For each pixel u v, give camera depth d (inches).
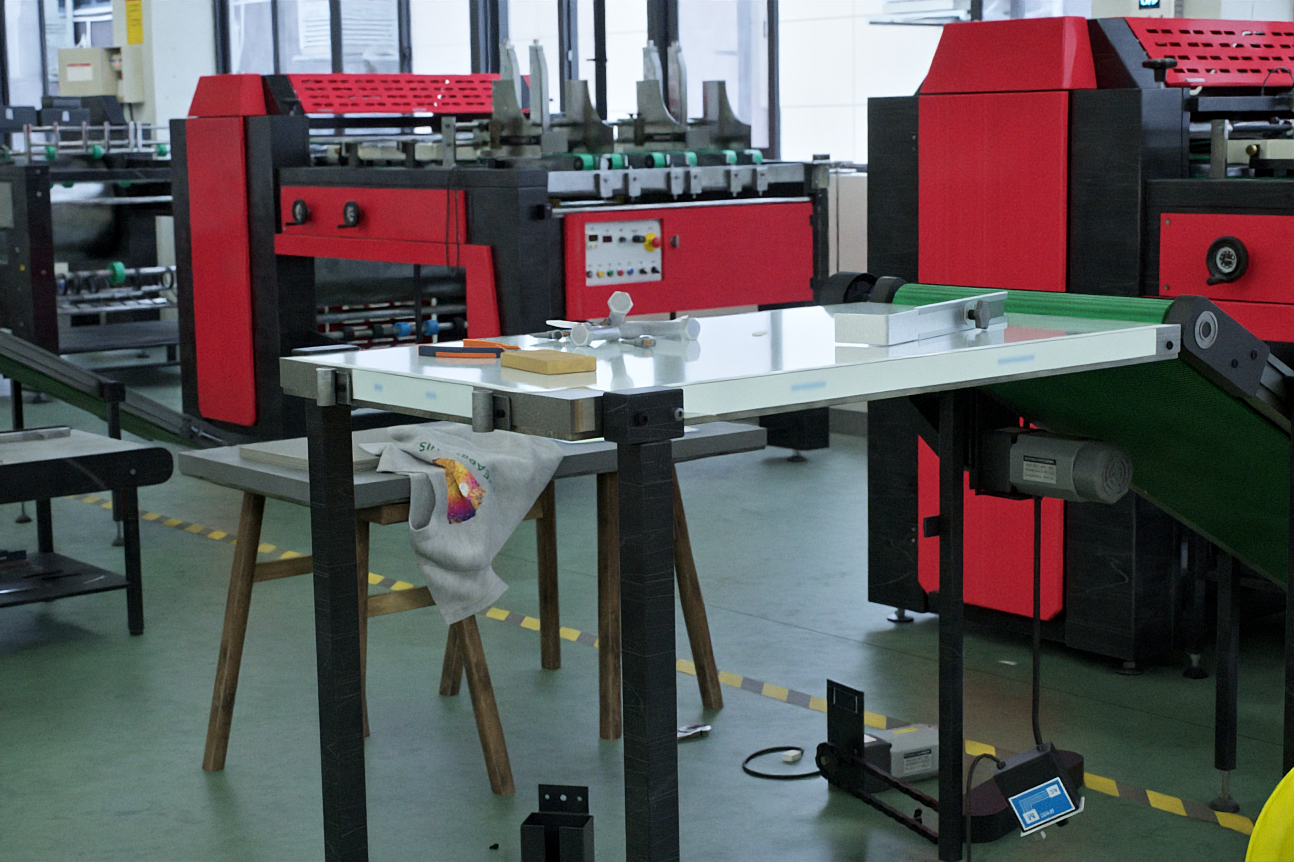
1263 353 108.53
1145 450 126.16
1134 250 176.95
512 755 163.89
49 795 155.96
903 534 200.82
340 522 100.03
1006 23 186.18
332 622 100.30
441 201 276.70
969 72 188.39
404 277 332.80
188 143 325.84
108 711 178.38
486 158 289.72
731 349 96.70
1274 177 181.12
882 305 117.64
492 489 147.12
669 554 82.30
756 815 148.71
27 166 377.37
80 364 449.32
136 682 187.66
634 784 83.43
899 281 120.58
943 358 93.42
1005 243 186.48
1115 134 177.27
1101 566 182.95
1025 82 183.23
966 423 132.46
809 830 145.38
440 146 291.39
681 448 158.90
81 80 489.43
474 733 170.02
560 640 200.39
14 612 216.10
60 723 175.00
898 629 202.57
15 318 386.57
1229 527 137.03
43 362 243.19
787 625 204.91
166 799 154.53
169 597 221.86
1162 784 154.23
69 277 392.89
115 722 175.01
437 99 331.45
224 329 322.97
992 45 186.93
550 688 183.29
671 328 101.63
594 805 151.48
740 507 268.57
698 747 165.18
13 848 144.51
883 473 202.05
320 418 99.05
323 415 98.92
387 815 150.05
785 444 303.51
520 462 149.12
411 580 228.22
